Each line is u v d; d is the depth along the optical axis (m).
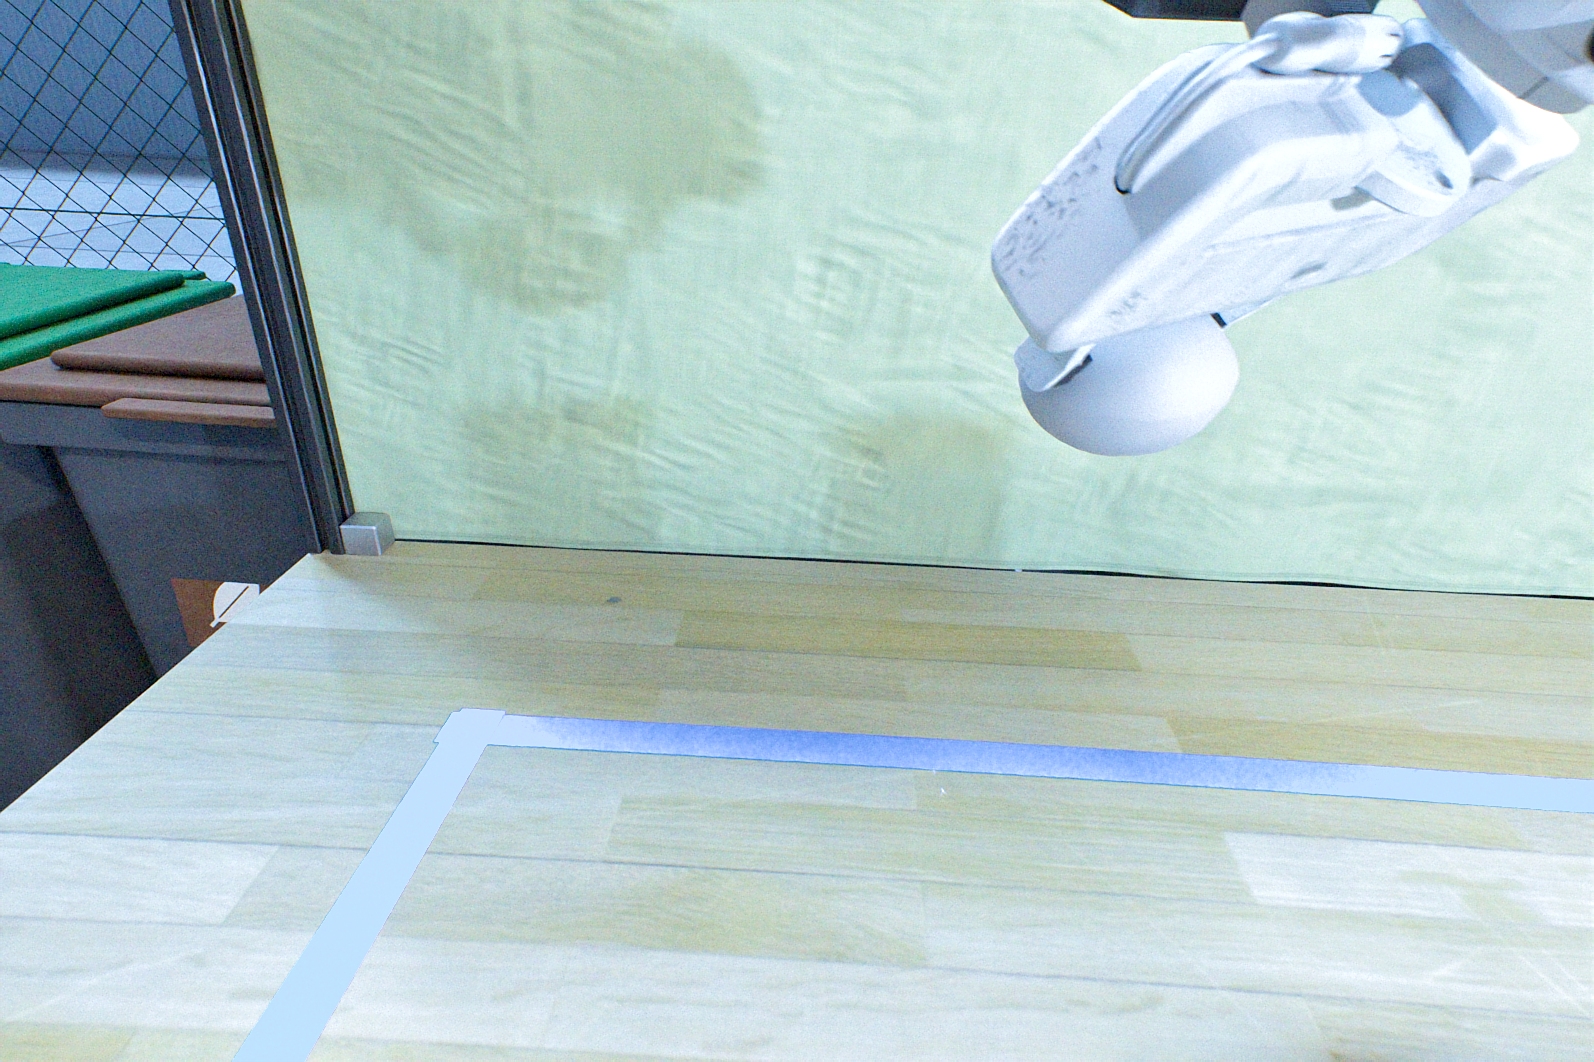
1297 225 0.253
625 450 0.720
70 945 0.408
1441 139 0.255
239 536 0.934
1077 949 0.419
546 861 0.456
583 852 0.462
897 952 0.414
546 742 0.537
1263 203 0.215
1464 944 0.430
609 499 0.739
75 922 0.419
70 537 1.049
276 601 0.671
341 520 0.731
